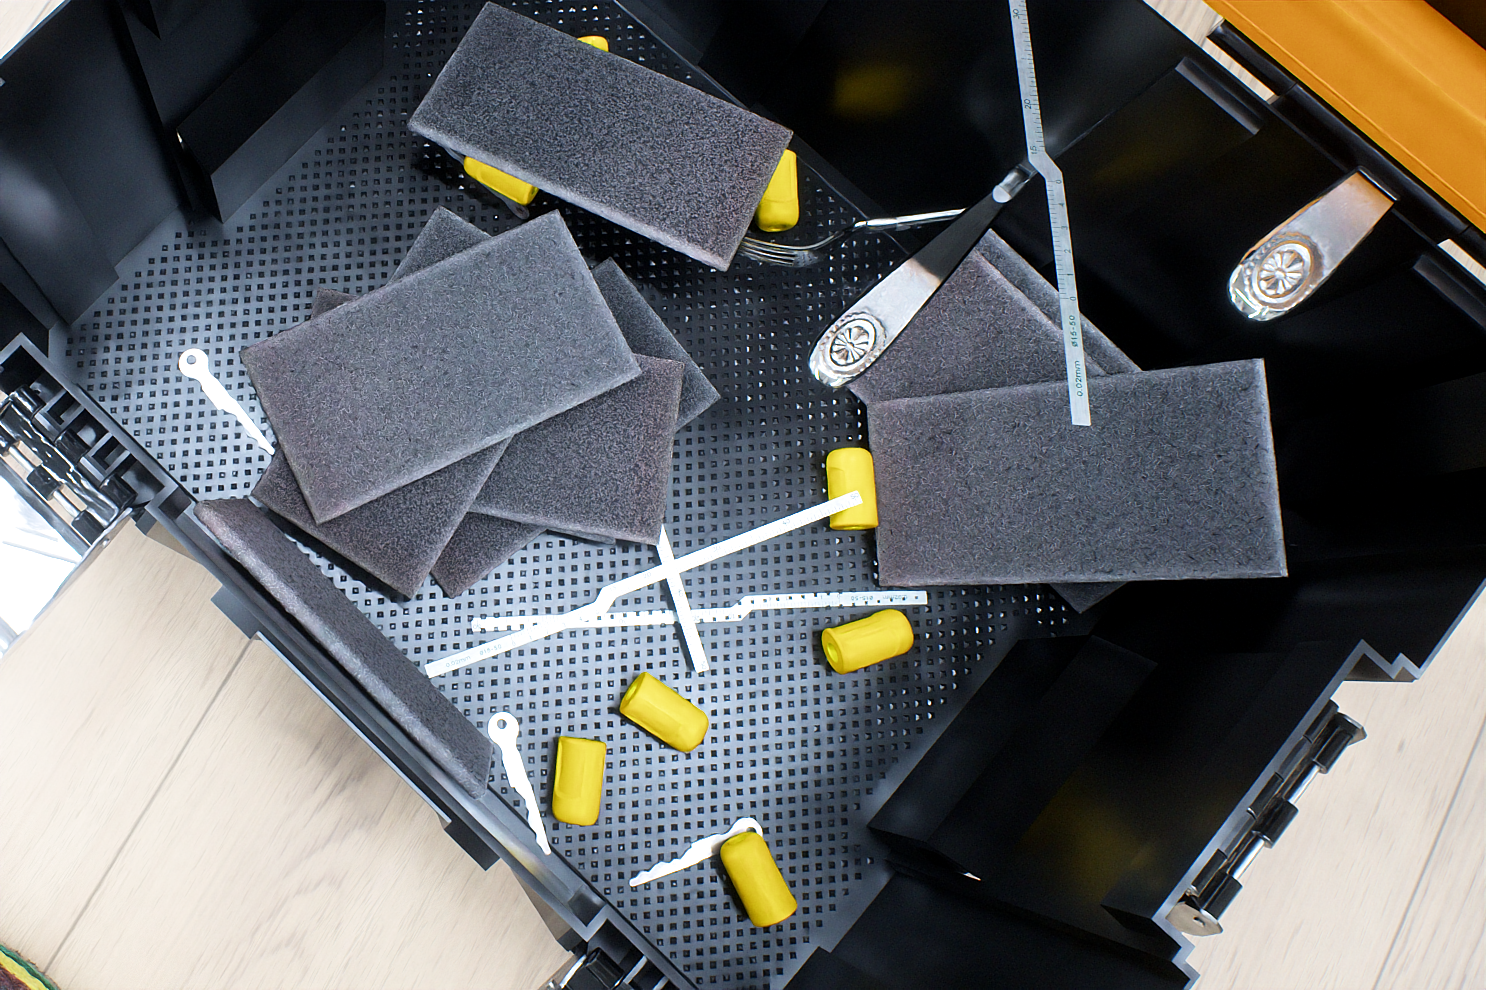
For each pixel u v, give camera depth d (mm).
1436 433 446
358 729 380
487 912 556
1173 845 384
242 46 522
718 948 544
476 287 560
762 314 599
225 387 589
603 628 570
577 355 554
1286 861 564
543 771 557
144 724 570
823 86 576
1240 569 478
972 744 529
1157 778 435
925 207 585
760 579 575
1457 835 567
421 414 549
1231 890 383
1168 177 460
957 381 564
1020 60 413
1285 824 387
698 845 551
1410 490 443
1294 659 404
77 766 566
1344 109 404
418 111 577
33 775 565
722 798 556
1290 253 402
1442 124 388
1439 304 414
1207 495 487
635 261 603
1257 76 415
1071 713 497
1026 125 407
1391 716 577
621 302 591
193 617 580
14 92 431
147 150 540
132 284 598
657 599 573
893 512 568
